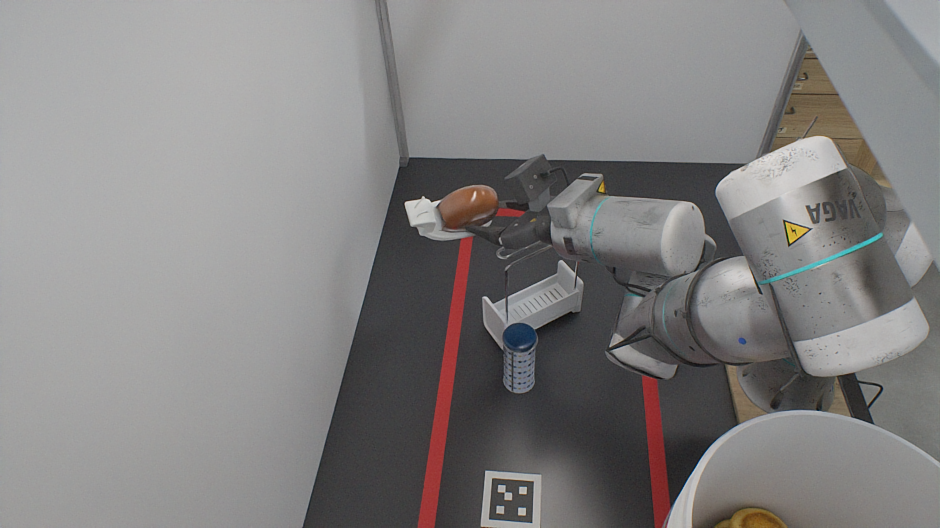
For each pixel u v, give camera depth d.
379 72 1.352
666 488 0.981
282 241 0.857
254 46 0.750
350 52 1.137
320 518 0.977
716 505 0.812
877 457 0.674
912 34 0.080
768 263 0.497
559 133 1.512
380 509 0.982
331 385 1.093
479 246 1.373
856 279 0.461
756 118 1.429
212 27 0.651
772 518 0.802
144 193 0.547
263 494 0.819
